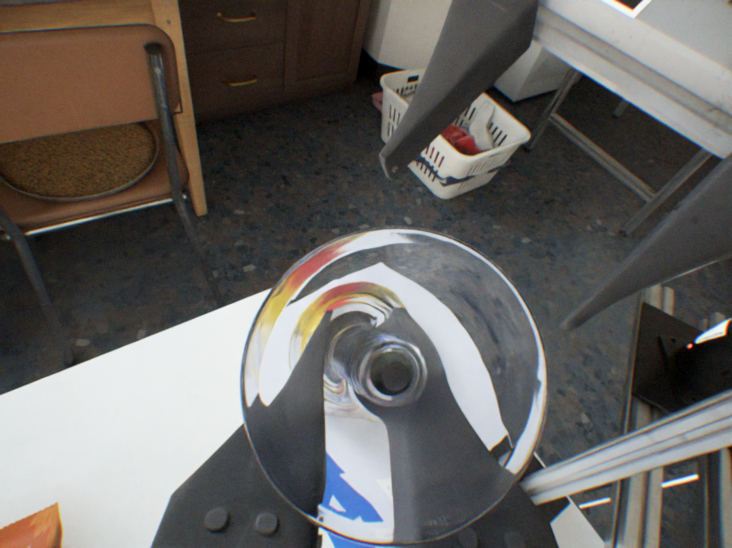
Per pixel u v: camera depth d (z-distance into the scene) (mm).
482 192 1864
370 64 2165
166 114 749
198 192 1410
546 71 2290
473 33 170
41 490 339
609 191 2049
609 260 1765
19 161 893
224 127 1791
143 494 351
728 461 435
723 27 144
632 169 2201
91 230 1379
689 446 242
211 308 1300
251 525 86
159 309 1266
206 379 414
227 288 1351
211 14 1457
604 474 302
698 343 459
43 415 370
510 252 1683
